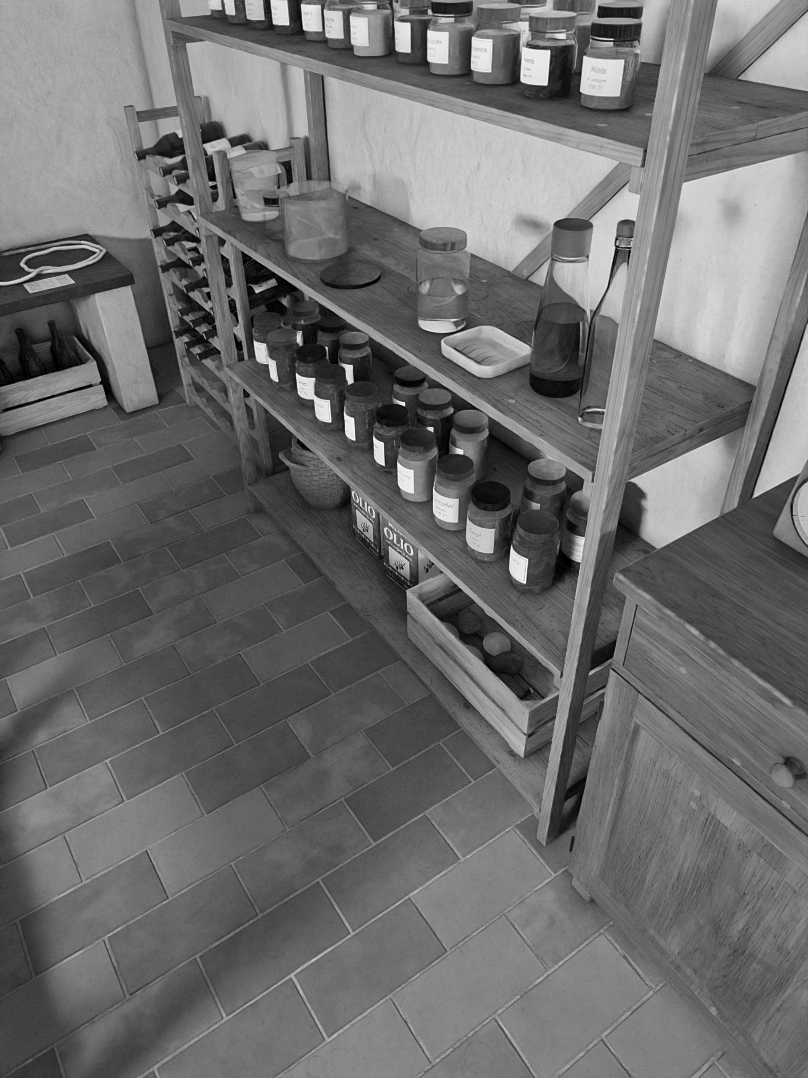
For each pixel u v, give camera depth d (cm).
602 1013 150.7
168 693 212.3
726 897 121.7
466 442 181.6
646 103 106.0
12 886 172.0
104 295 295.2
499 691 177.1
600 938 161.4
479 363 141.7
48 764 195.7
